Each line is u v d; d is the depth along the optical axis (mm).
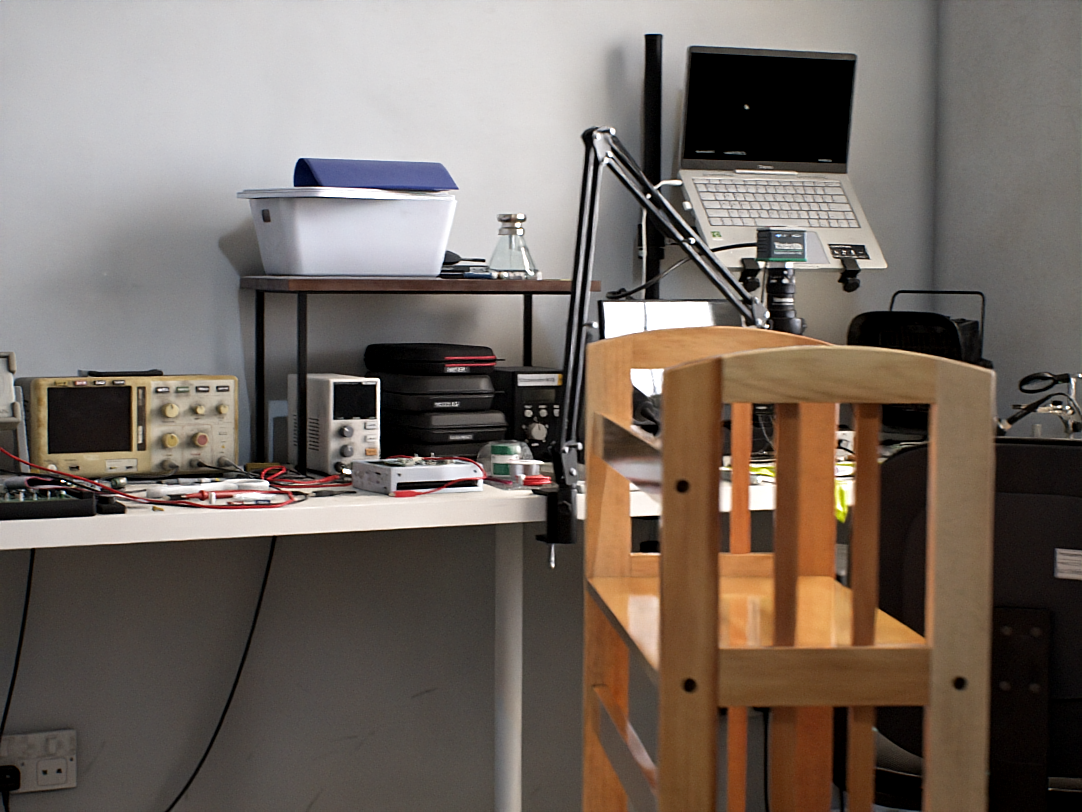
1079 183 3792
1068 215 3817
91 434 3191
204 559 3506
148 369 3445
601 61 3788
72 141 3369
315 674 3606
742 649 1893
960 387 1894
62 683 3410
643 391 3588
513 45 3708
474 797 3755
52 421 3162
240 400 3519
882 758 2868
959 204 4069
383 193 3334
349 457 3291
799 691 1899
